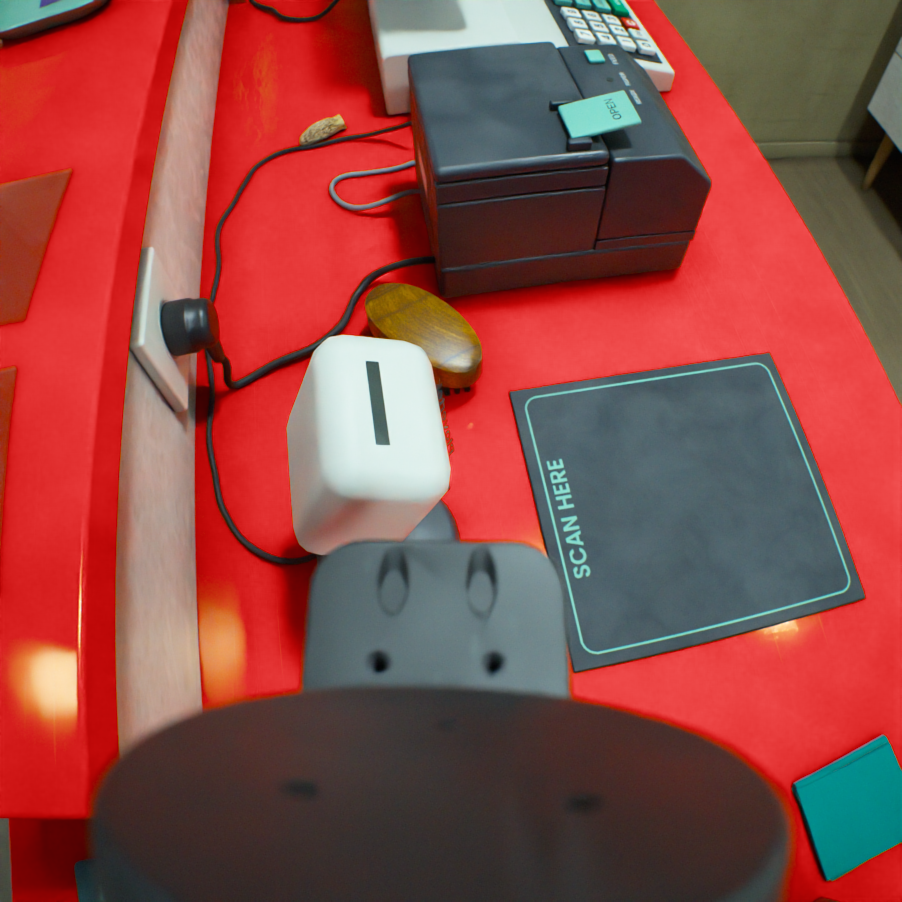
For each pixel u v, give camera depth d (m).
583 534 0.437
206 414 0.489
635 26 0.650
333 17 0.746
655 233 0.494
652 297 0.530
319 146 0.623
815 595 0.411
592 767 0.059
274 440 0.478
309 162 0.615
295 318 0.528
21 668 0.225
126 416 0.358
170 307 0.411
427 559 0.124
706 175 0.448
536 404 0.483
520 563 0.124
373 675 0.113
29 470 0.265
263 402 0.493
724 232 0.563
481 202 0.441
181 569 0.406
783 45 1.553
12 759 0.209
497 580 0.122
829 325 0.515
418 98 0.452
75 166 0.358
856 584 0.413
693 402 0.481
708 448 0.463
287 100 0.665
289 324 0.525
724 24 1.488
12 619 0.234
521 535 0.441
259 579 0.431
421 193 0.554
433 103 0.446
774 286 0.535
